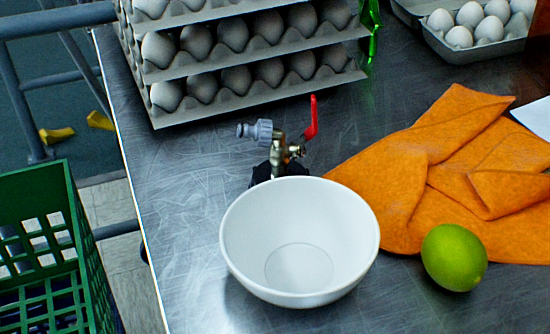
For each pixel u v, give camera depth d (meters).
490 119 0.761
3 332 0.987
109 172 2.045
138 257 1.763
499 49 0.872
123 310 1.625
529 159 0.712
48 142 2.148
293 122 0.784
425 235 0.631
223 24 0.734
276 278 0.585
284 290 0.574
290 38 0.756
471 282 0.545
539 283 0.586
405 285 0.586
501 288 0.582
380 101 0.817
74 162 2.087
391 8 1.018
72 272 1.074
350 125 0.778
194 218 0.657
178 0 0.671
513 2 0.929
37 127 2.239
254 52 0.741
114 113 0.805
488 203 0.634
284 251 0.610
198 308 0.569
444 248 0.548
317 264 0.597
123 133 0.772
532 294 0.576
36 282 1.059
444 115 0.778
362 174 0.704
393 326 0.551
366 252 0.563
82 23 1.065
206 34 0.725
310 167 0.718
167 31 0.780
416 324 0.553
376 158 0.719
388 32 0.957
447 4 1.020
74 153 2.123
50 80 1.918
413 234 0.633
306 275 0.587
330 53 0.815
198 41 0.721
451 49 0.850
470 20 0.897
